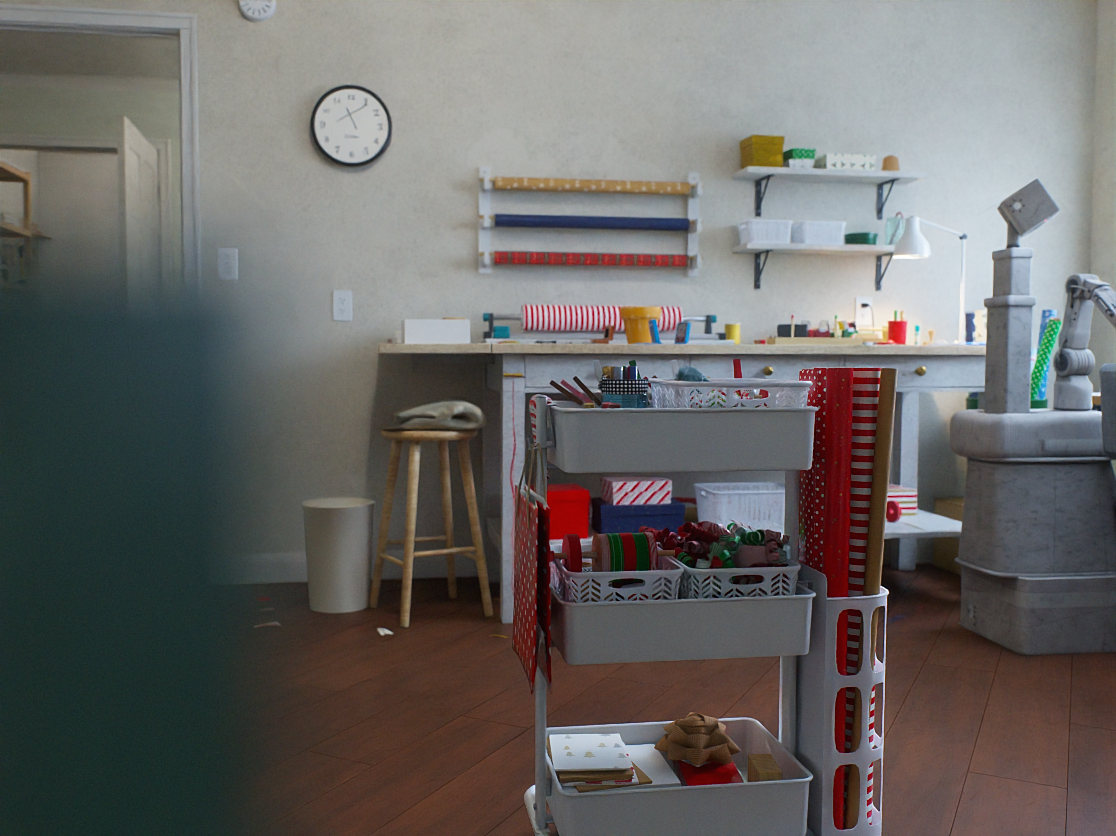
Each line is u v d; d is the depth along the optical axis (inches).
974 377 140.26
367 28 154.13
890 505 152.16
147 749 2.16
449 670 112.04
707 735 69.06
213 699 2.32
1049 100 171.44
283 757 87.56
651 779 66.69
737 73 163.11
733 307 164.92
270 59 152.24
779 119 164.53
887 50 166.70
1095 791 81.11
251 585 2.42
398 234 156.33
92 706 2.03
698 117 162.50
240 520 2.39
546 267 160.02
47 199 319.08
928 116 168.34
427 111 156.08
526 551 63.08
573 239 160.44
